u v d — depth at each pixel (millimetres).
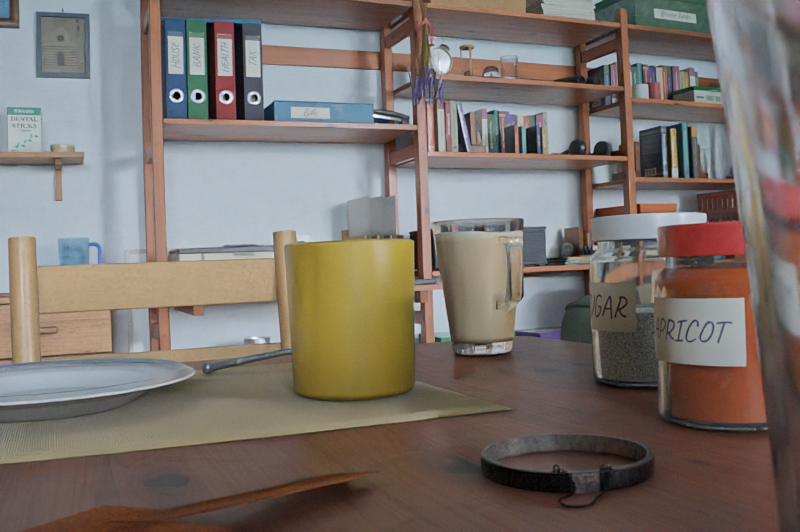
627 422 392
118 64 2708
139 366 550
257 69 2571
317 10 2763
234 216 2855
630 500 266
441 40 3167
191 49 2492
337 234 2998
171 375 499
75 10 2655
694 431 365
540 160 2996
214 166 2830
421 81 2693
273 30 2913
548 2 2983
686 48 3428
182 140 2769
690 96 3285
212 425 411
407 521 255
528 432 380
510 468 287
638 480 284
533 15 2940
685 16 3231
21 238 968
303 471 323
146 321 2737
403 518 258
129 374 533
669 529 236
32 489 305
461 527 247
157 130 2433
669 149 3216
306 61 2945
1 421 429
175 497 291
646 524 241
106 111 2693
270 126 2573
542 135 2987
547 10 2979
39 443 377
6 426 423
